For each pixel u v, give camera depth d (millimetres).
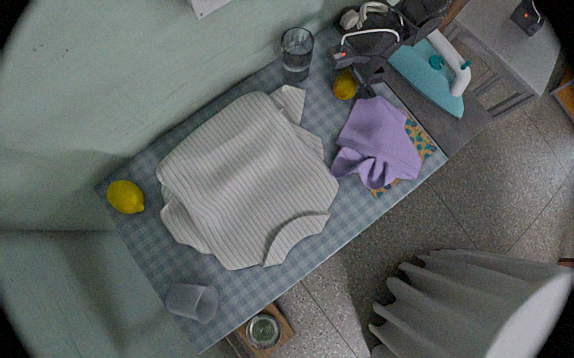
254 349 1252
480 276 916
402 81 719
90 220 808
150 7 372
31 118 380
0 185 429
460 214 1452
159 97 561
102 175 655
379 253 1415
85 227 823
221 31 513
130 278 901
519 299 667
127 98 500
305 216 638
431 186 1479
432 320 957
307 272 633
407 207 1458
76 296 627
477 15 747
